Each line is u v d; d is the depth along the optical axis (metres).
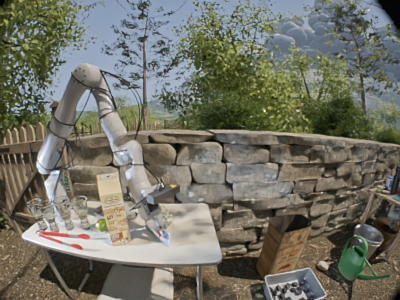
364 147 0.920
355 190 1.030
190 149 0.865
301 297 0.617
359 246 0.706
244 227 1.005
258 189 0.940
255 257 1.036
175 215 0.716
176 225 0.640
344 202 1.051
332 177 0.964
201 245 0.521
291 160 0.916
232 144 0.871
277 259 0.756
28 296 0.475
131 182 0.518
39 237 0.441
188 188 0.908
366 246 0.570
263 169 0.913
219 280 0.865
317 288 0.597
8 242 0.814
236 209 0.964
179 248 0.506
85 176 0.858
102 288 0.732
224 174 0.904
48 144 0.464
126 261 0.430
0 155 0.791
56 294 0.583
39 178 0.862
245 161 0.881
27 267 0.673
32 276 0.623
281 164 0.933
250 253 1.077
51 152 0.481
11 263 0.636
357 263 0.577
